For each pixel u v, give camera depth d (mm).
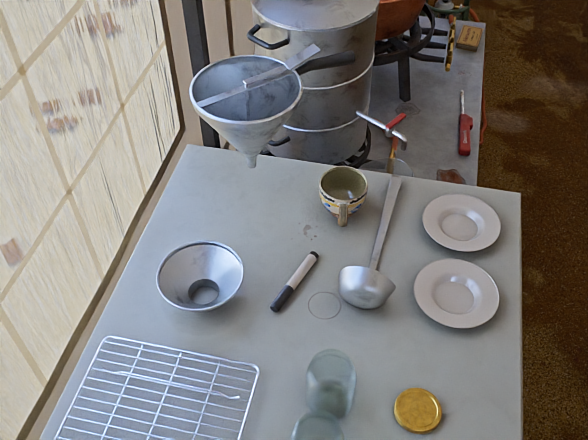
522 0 3348
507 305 1082
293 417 956
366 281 1016
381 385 988
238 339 1046
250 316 1075
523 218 2344
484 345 1032
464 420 949
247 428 946
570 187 2444
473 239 1160
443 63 2003
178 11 1552
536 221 2333
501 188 2446
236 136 1012
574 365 1947
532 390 1895
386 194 1258
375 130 1796
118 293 1110
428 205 1210
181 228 1207
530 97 2811
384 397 975
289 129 1439
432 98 1888
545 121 2703
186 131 1742
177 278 1080
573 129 2666
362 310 1080
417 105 1867
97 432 945
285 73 1051
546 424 1825
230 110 1108
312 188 1272
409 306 1084
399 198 1250
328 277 1126
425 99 1885
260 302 1093
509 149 2591
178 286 1074
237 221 1217
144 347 1039
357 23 1257
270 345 1038
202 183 1285
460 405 965
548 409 1855
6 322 1042
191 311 1009
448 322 1039
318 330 1055
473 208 1207
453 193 1257
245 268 1142
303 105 1377
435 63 2004
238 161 1327
